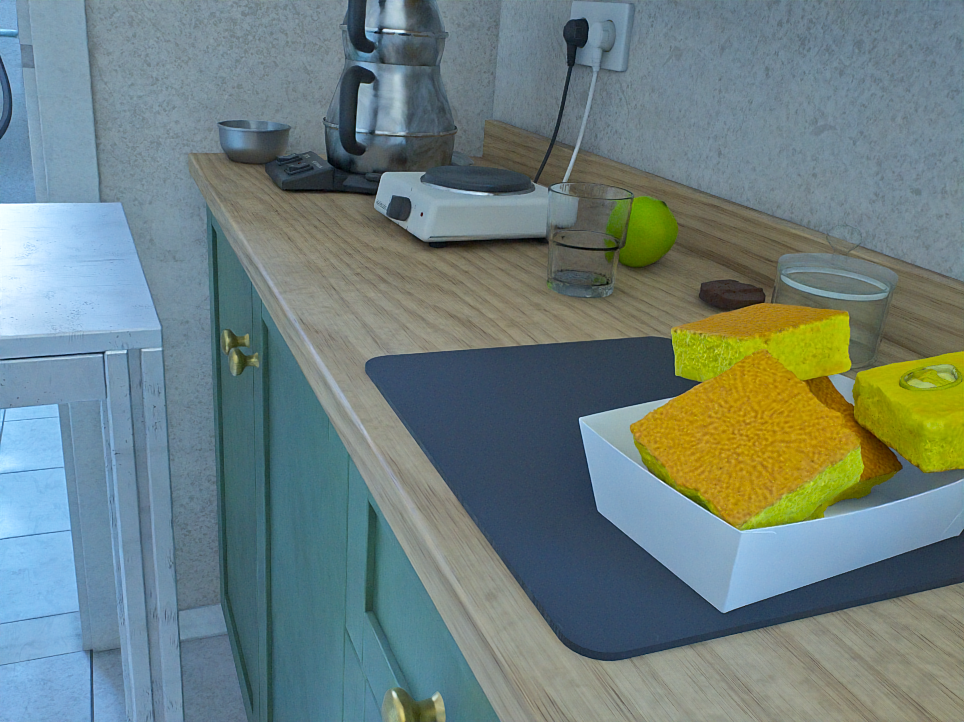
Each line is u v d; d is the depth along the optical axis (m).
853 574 0.417
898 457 0.488
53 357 0.633
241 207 1.039
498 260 0.906
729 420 0.387
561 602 0.381
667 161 1.084
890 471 0.459
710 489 0.370
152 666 0.759
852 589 0.406
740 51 0.949
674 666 0.355
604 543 0.426
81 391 0.648
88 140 1.312
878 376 0.455
